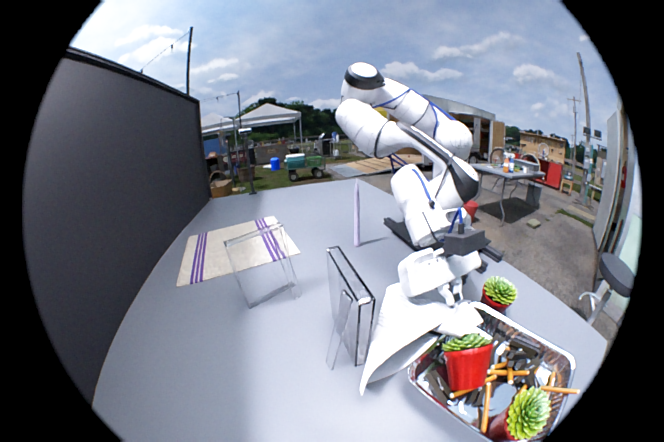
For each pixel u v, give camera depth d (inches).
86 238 9.08
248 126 419.83
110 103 11.45
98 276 9.89
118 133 14.49
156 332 12.02
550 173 148.50
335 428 7.06
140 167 20.65
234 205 47.41
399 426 6.65
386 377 10.34
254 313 16.53
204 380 9.19
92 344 5.40
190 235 32.16
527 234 70.48
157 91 22.72
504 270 18.10
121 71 11.36
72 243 6.85
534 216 87.65
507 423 2.94
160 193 26.74
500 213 97.38
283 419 7.54
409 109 20.40
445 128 17.72
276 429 6.77
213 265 23.37
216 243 29.00
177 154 33.86
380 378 10.30
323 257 25.28
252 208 44.39
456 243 11.01
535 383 4.70
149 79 18.49
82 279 7.32
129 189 17.92
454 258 13.80
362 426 7.07
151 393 6.13
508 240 69.27
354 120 18.75
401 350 11.97
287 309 17.20
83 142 8.18
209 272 21.91
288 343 13.61
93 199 10.66
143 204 21.33
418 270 12.95
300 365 11.72
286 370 11.25
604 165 70.97
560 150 134.26
